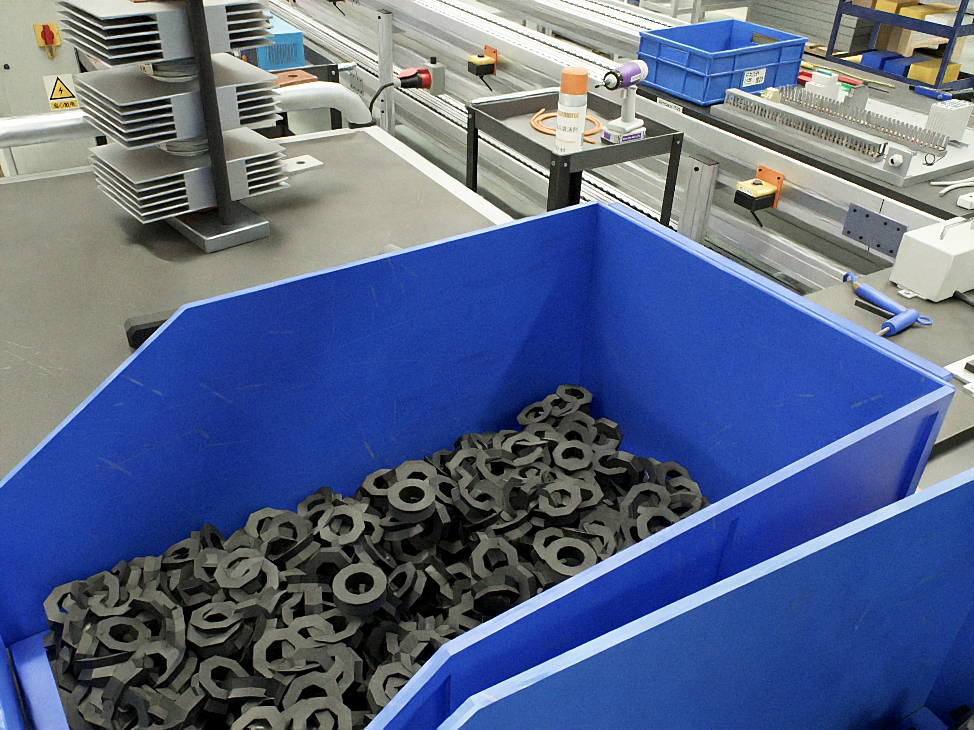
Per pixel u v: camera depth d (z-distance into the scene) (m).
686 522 0.268
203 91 0.693
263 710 0.318
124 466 0.386
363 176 0.898
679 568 0.280
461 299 0.453
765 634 0.271
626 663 0.237
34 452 0.361
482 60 3.242
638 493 0.424
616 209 0.470
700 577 0.292
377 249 0.757
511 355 0.495
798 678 0.302
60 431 0.361
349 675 0.332
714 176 2.445
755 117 2.365
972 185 2.050
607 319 0.499
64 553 0.390
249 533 0.395
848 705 0.339
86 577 0.402
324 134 1.007
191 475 0.408
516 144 2.155
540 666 0.222
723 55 2.453
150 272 0.708
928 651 0.354
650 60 2.637
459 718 0.213
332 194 0.856
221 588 0.376
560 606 0.244
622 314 0.486
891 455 0.336
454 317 0.456
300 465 0.444
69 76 3.063
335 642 0.340
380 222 0.805
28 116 0.859
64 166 3.194
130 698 0.325
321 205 0.832
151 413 0.381
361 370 0.437
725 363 0.430
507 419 0.519
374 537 0.404
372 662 0.359
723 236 2.491
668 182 2.232
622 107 2.179
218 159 0.723
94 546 0.397
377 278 0.416
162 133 0.697
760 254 2.394
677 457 0.482
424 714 0.235
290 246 0.757
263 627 0.350
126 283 0.692
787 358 0.397
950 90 2.683
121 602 0.367
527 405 0.524
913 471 0.351
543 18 3.976
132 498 0.396
